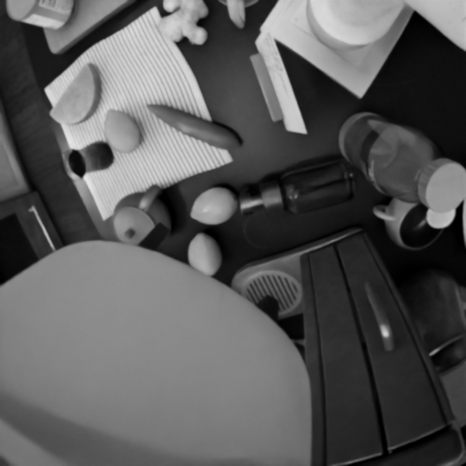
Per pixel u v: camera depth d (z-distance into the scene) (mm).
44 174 1683
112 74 526
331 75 440
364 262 348
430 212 374
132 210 459
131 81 519
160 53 504
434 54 415
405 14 408
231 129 491
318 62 443
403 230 437
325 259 405
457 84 409
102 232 558
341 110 455
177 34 471
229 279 511
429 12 189
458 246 420
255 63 454
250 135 486
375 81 440
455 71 409
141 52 512
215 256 464
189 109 501
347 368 192
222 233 507
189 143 505
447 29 188
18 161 1693
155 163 520
